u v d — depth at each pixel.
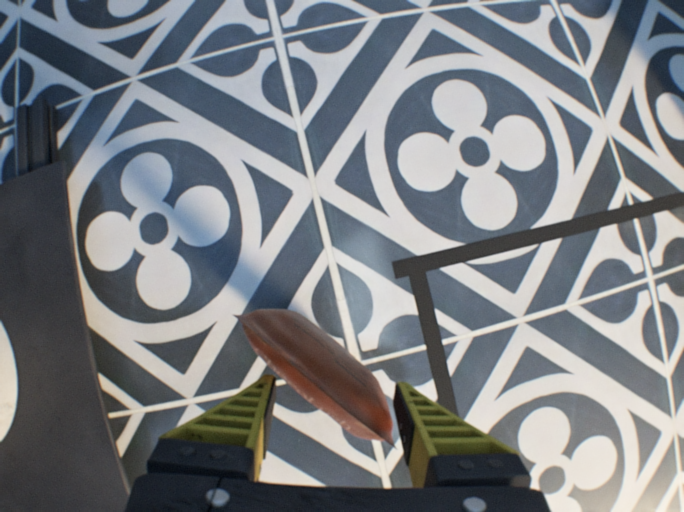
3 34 0.401
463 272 0.377
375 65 0.396
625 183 0.387
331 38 0.398
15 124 0.389
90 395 0.329
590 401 0.367
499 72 0.396
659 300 0.376
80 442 0.325
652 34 0.405
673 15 0.409
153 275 0.375
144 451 0.360
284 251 0.378
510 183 0.385
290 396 0.366
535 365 0.370
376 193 0.384
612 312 0.375
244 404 0.169
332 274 0.377
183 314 0.372
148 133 0.388
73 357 0.332
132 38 0.398
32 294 0.336
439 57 0.397
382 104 0.392
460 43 0.399
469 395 0.367
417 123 0.390
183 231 0.379
